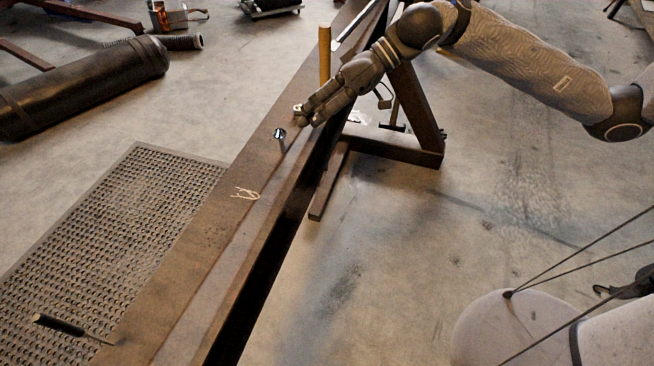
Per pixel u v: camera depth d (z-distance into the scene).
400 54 0.542
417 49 0.539
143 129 2.071
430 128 1.587
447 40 0.582
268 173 0.646
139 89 2.362
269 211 0.586
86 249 1.514
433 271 1.407
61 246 1.528
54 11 3.218
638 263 1.406
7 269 1.467
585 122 0.644
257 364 1.194
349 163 1.832
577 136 1.924
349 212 1.617
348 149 1.871
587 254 1.439
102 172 1.838
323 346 1.227
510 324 1.091
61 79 1.988
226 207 0.595
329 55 0.696
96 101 2.179
